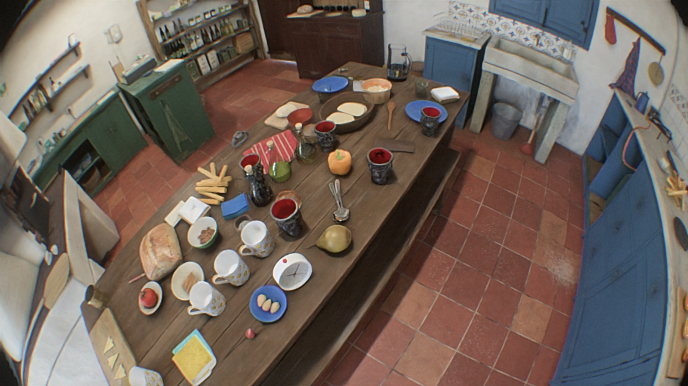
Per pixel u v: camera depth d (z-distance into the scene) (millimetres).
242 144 1126
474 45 1583
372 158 870
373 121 1137
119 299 667
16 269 438
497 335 1162
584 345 804
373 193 883
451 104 1199
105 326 575
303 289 693
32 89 1040
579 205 1604
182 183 2134
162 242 712
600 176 1424
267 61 3800
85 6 1189
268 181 961
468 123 2310
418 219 1168
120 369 483
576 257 1346
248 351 584
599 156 1741
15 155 466
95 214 1487
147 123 2161
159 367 530
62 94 1529
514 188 1781
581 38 1228
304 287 697
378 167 818
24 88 895
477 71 1896
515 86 2034
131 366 501
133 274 735
